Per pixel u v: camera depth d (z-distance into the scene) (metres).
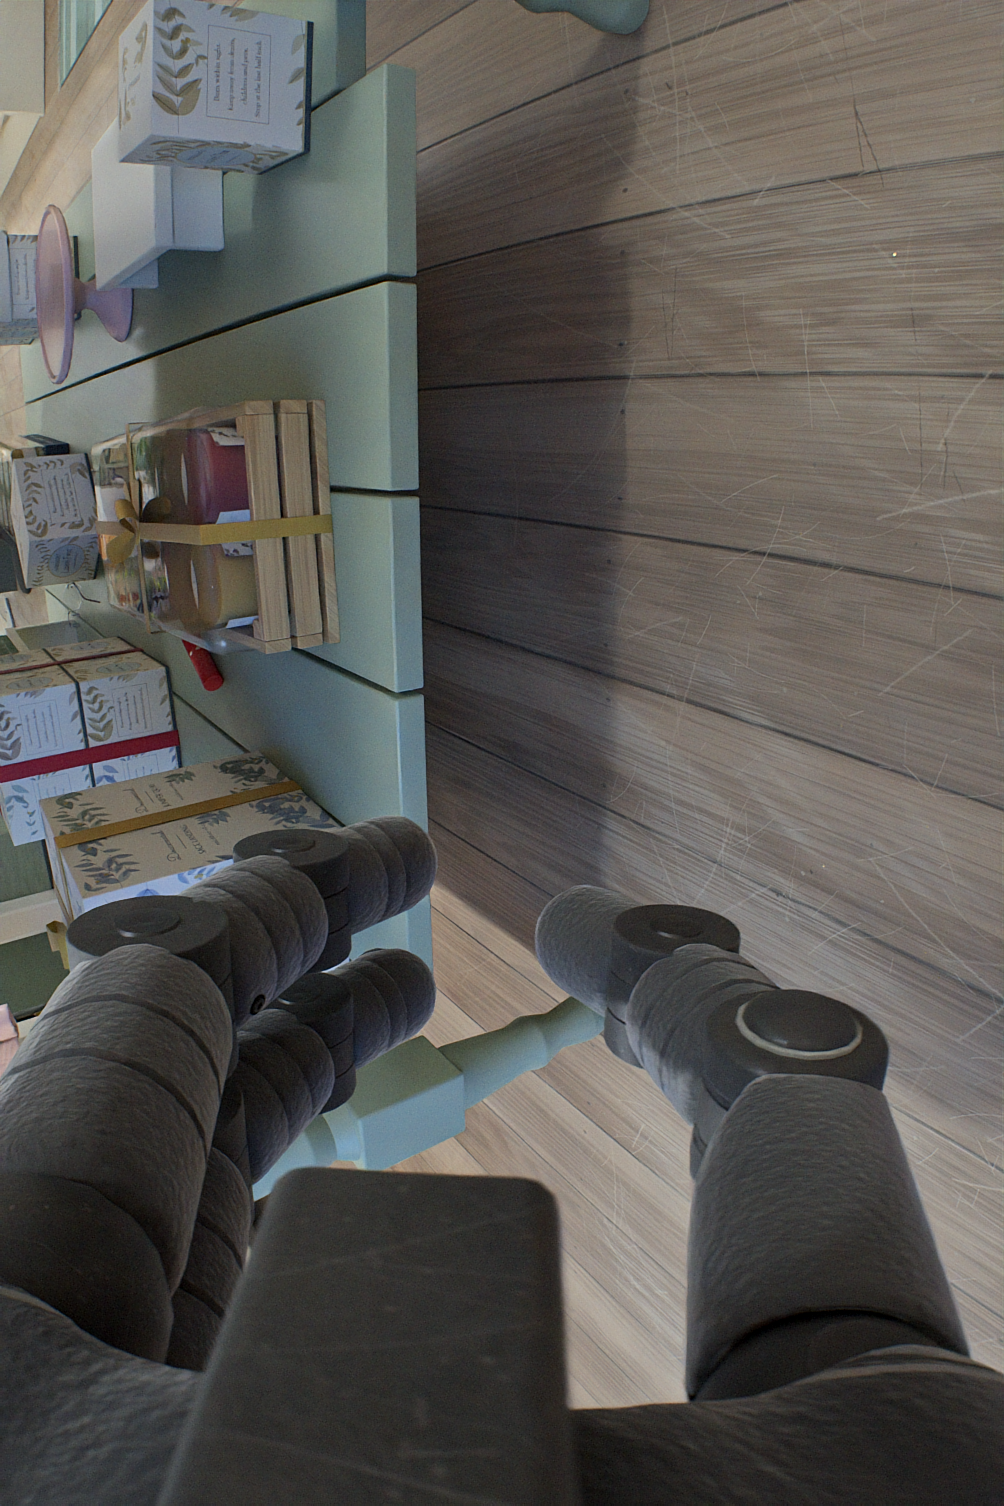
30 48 1.845
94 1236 0.065
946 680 0.451
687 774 0.625
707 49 0.466
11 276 0.953
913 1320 0.073
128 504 0.589
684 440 0.561
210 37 0.420
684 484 0.570
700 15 0.462
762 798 0.574
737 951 0.159
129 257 0.631
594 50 0.534
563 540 0.679
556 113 0.578
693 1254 0.094
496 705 0.800
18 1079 0.083
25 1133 0.073
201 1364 0.087
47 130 1.923
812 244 0.451
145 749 0.941
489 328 0.695
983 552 0.419
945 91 0.367
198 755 0.909
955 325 0.400
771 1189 0.091
